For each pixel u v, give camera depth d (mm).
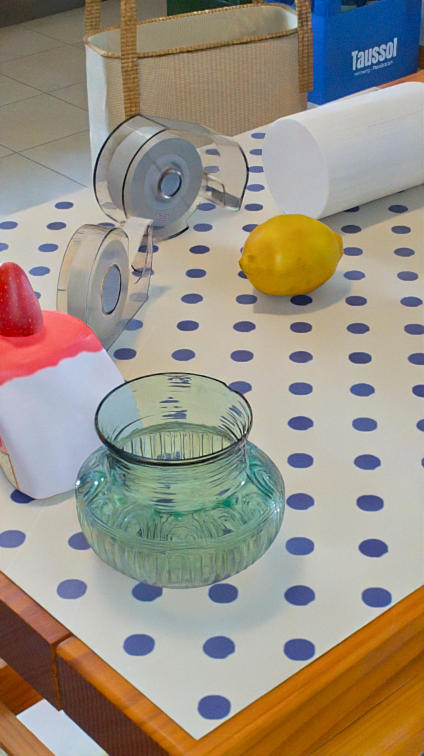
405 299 772
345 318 754
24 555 578
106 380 623
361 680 534
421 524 592
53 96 3534
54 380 605
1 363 599
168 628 537
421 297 774
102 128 1261
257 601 550
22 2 4074
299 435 654
